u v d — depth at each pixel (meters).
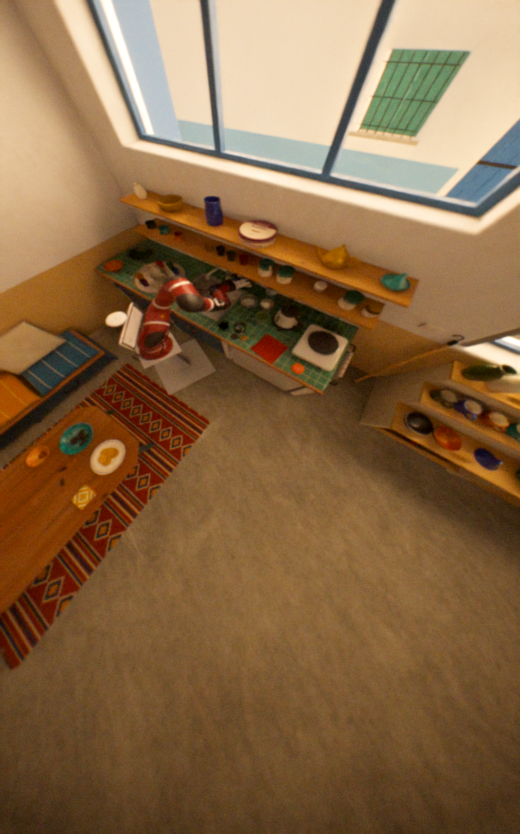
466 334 1.133
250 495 1.590
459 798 0.965
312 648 1.198
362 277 1.021
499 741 1.043
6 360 1.679
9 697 1.106
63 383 1.806
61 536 1.188
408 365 1.663
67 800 0.959
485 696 1.114
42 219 1.462
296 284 1.348
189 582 1.339
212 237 1.628
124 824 0.931
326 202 0.943
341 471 1.679
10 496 1.289
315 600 1.299
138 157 1.332
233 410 1.945
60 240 1.624
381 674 1.150
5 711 1.083
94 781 0.984
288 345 1.489
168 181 1.369
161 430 1.843
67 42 0.962
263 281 1.361
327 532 1.475
